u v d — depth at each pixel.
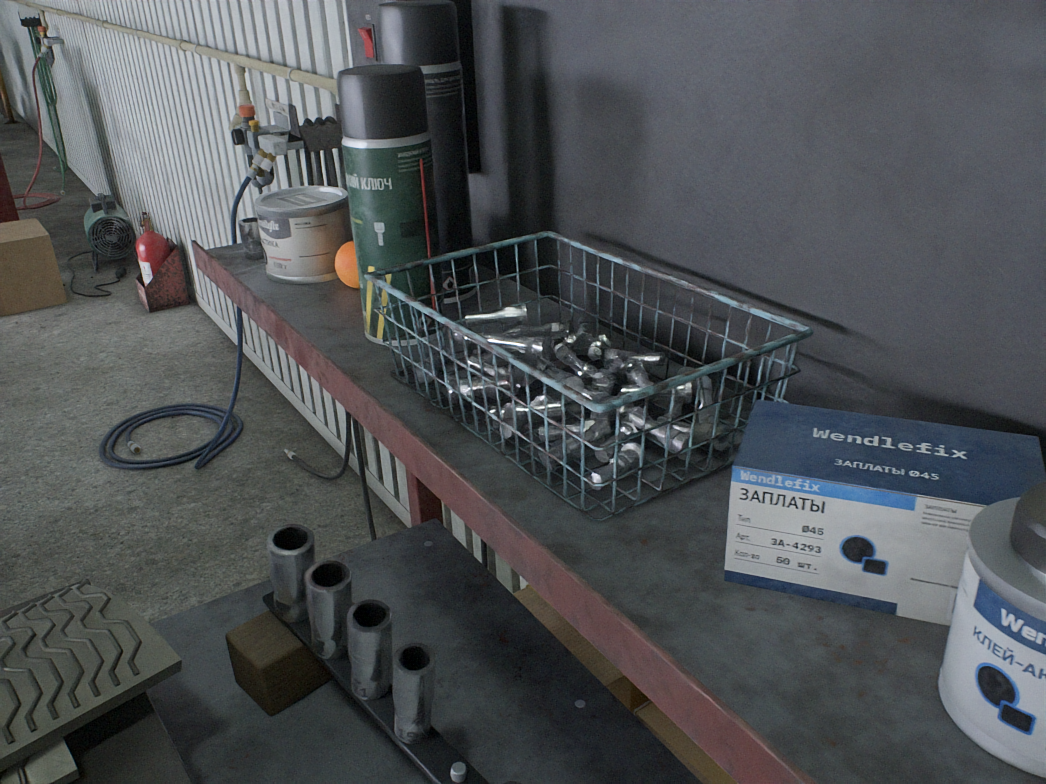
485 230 0.871
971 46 0.427
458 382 0.579
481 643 0.824
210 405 3.055
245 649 0.745
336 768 0.704
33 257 3.915
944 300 0.475
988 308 0.455
